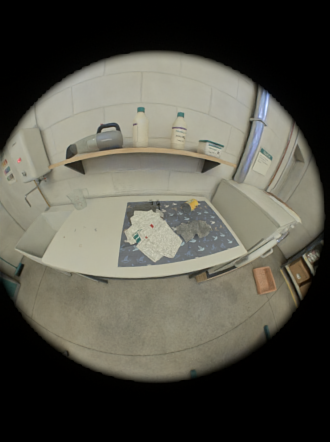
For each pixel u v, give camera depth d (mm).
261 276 833
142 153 522
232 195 549
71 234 407
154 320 629
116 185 662
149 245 367
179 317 651
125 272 309
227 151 510
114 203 649
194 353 301
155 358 287
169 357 294
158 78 180
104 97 227
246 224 440
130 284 926
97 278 711
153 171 621
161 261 354
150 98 277
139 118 278
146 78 177
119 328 519
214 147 383
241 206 477
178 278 1010
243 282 854
